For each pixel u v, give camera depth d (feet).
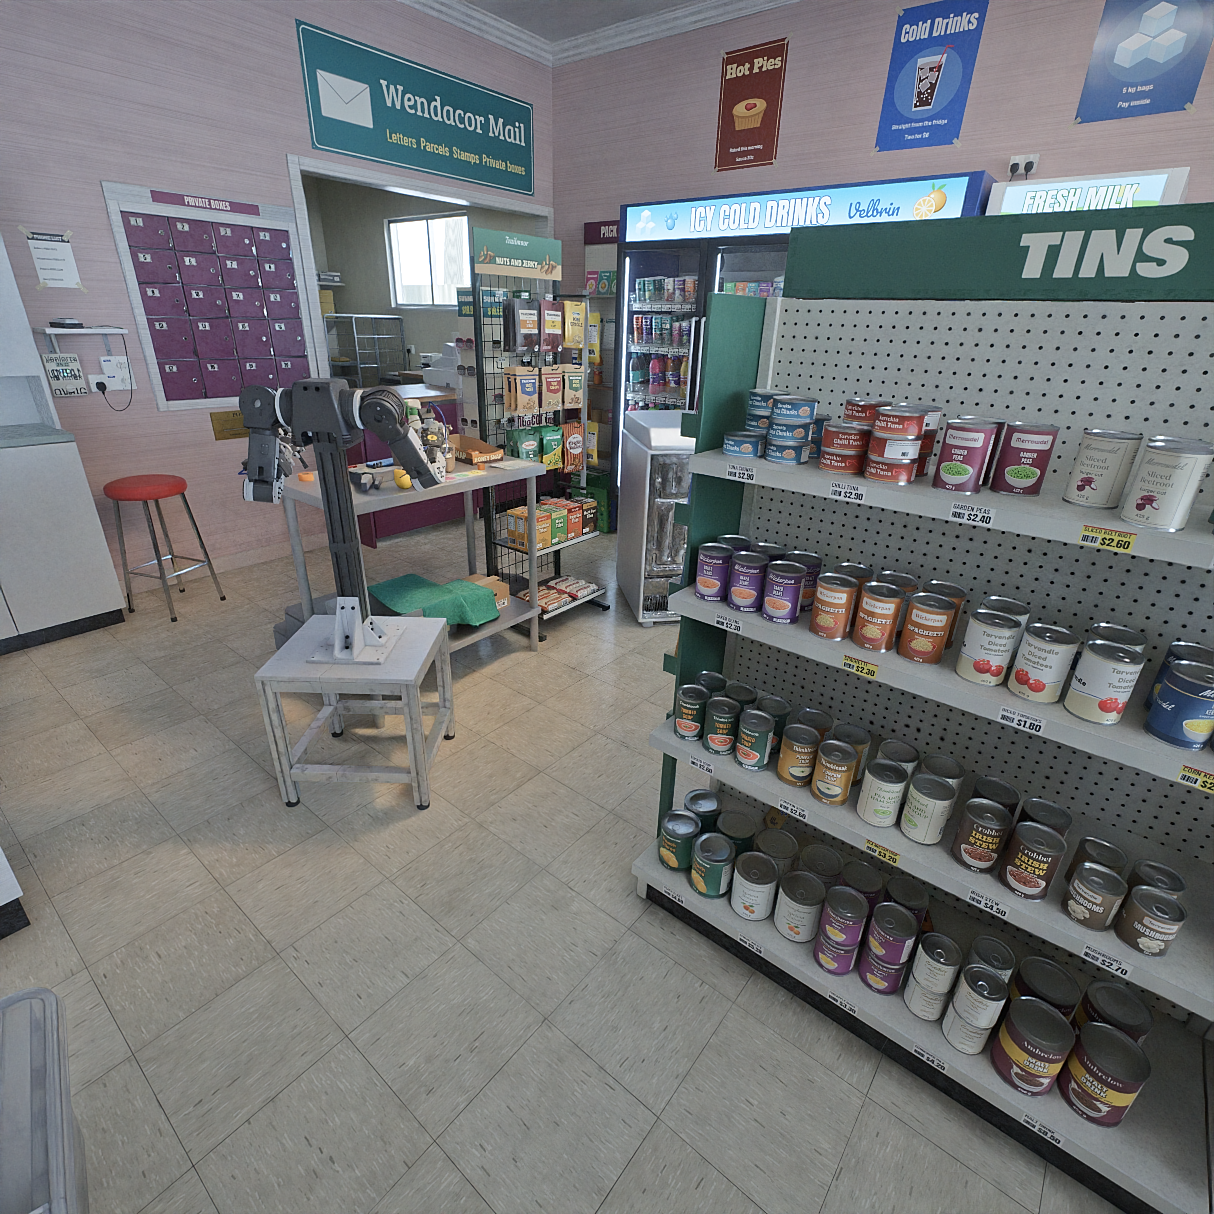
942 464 3.531
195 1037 4.454
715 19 12.314
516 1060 4.377
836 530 4.750
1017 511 3.209
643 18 12.927
